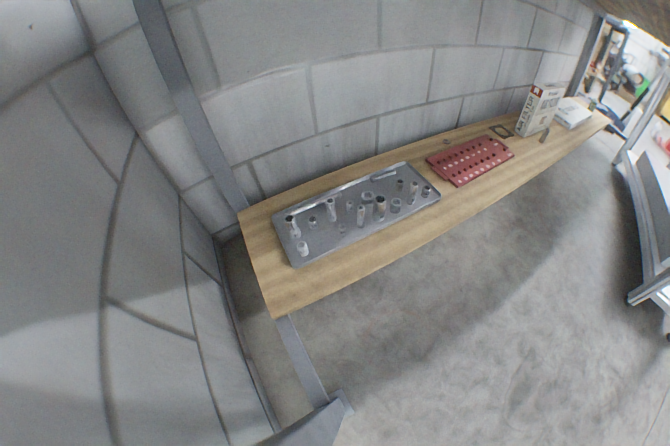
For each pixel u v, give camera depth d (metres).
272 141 0.604
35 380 0.066
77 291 0.149
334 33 0.453
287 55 0.452
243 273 0.715
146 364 0.203
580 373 0.425
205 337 0.384
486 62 0.694
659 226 0.461
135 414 0.144
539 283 0.610
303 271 0.501
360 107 0.647
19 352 0.063
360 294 0.655
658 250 0.438
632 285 0.525
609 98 1.674
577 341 0.481
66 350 0.109
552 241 0.688
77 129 0.201
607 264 0.598
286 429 0.181
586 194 0.802
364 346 0.573
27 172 0.111
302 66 0.490
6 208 0.083
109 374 0.144
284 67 0.471
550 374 0.451
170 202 0.485
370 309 0.628
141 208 0.342
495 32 0.596
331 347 0.577
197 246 0.558
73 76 0.186
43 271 0.114
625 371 0.372
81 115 0.209
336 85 0.563
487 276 0.648
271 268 0.509
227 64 0.407
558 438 0.339
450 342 0.555
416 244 0.518
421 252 0.715
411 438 0.428
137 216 0.321
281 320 0.460
